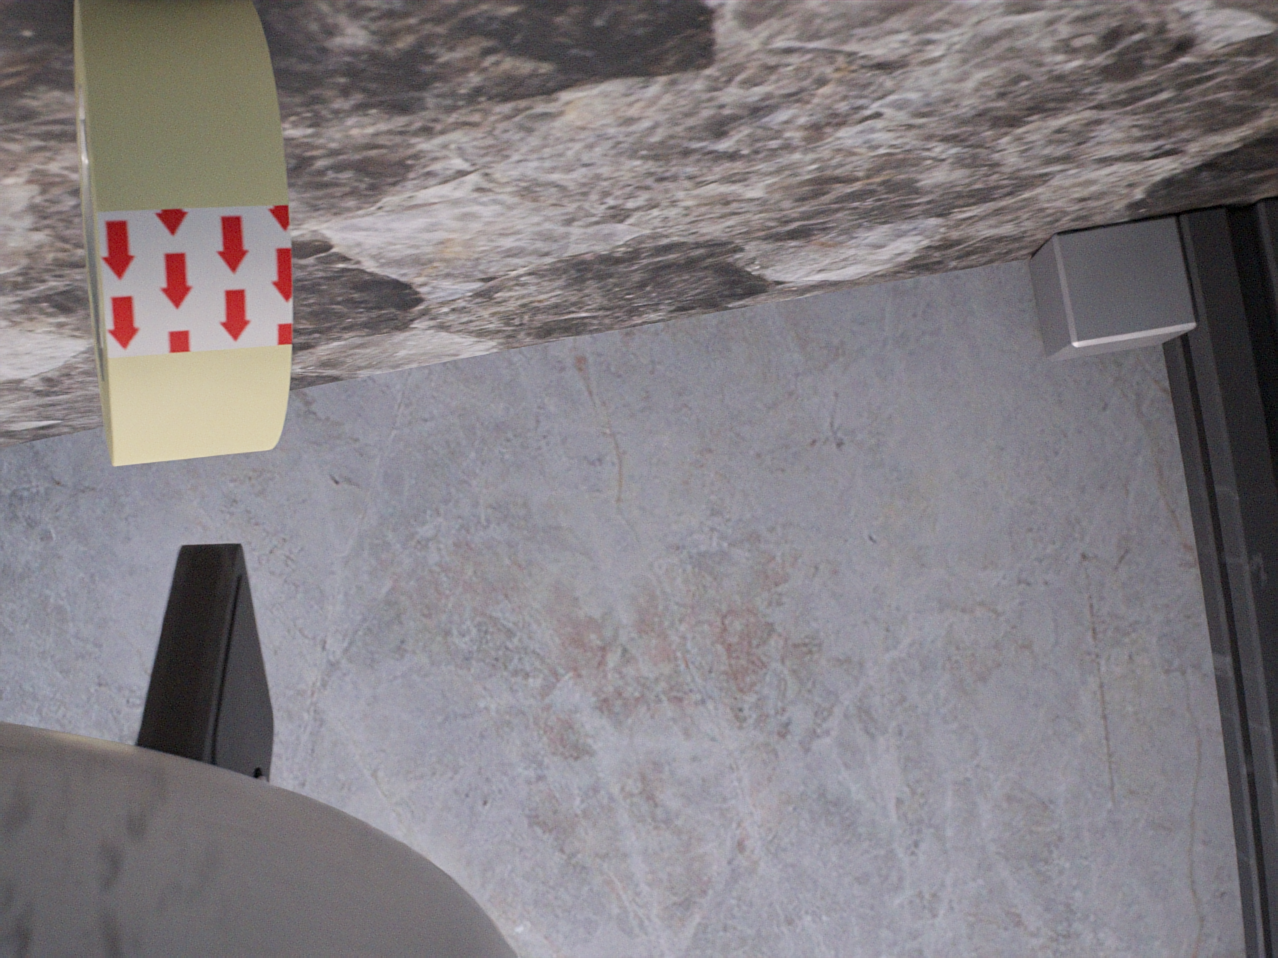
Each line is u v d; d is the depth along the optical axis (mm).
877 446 384
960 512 379
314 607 414
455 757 404
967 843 375
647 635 395
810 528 387
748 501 391
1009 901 372
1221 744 362
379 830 56
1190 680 365
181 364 116
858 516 385
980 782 375
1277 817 323
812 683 385
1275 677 324
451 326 351
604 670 397
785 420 389
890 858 379
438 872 57
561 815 397
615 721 395
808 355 389
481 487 406
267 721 84
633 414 398
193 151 110
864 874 380
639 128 204
